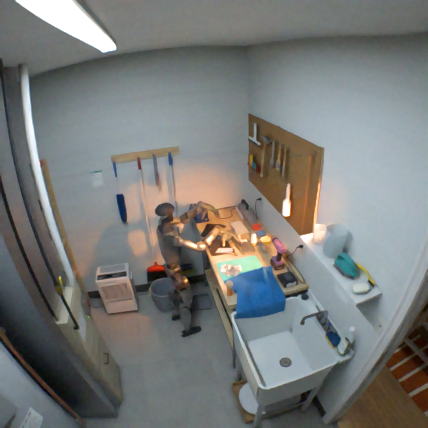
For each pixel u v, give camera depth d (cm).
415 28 60.9
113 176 245.9
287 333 191.3
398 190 96.8
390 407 160.7
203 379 213.3
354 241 131.7
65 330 136.4
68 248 260.4
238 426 170.3
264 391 127.1
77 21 44.4
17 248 102.4
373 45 87.2
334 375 154.5
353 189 127.2
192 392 201.5
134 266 294.7
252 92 229.8
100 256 279.4
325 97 133.9
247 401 186.4
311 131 155.2
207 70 222.7
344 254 124.9
